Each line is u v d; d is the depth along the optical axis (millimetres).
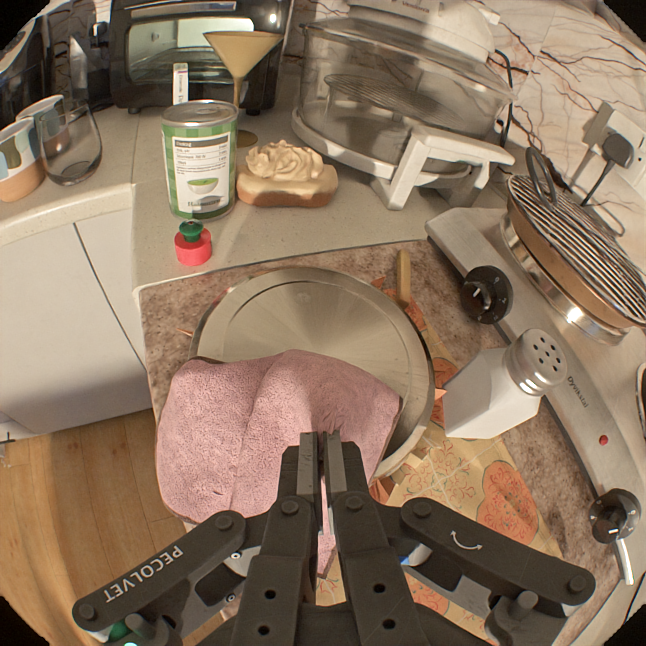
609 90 252
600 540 155
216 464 164
